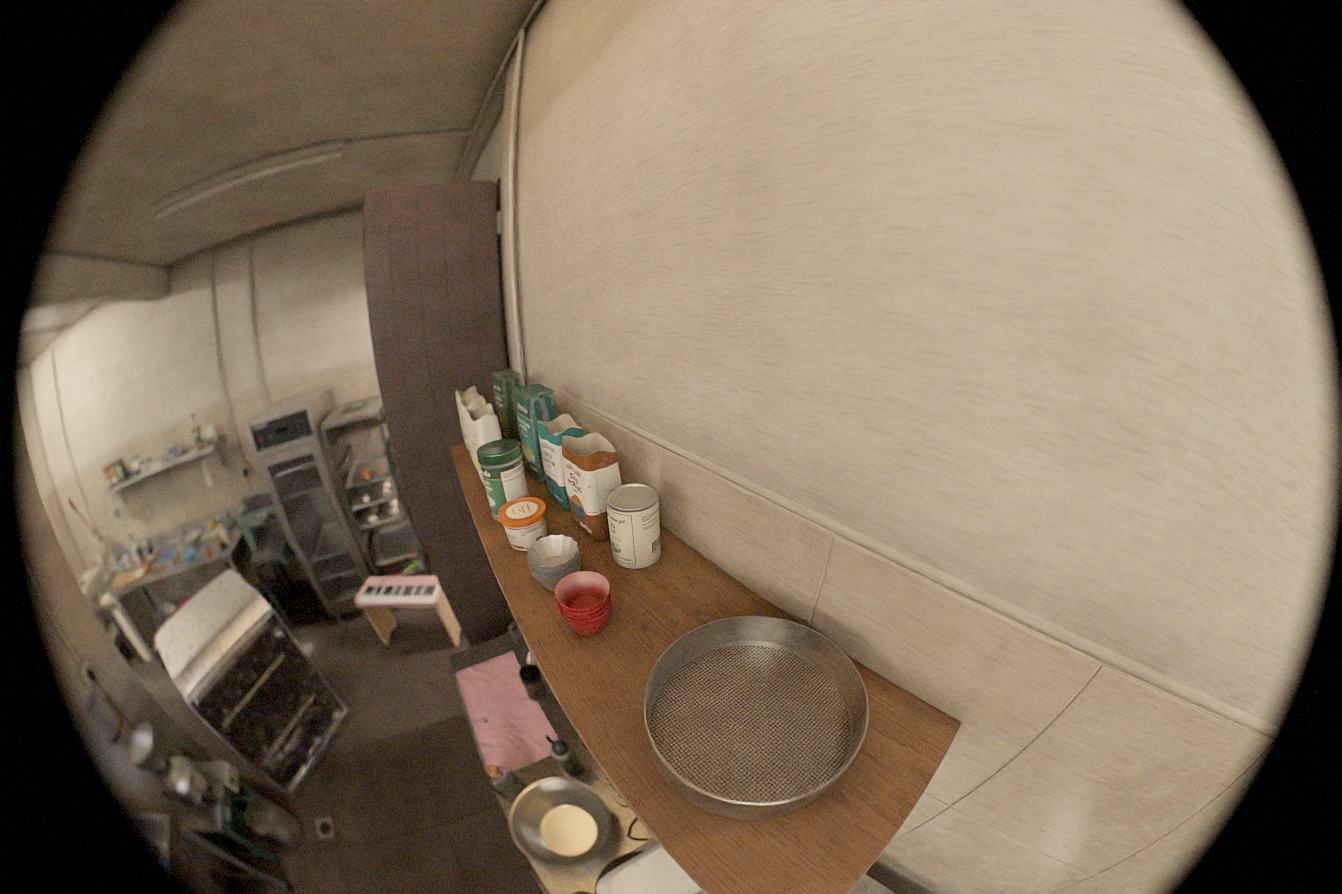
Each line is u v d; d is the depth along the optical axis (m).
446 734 1.404
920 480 0.271
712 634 0.370
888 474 0.295
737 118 0.307
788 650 0.370
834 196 0.264
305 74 0.397
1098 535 0.148
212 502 1.440
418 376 1.064
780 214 0.313
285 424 1.474
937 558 0.267
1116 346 0.122
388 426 1.036
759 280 0.357
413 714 1.461
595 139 0.525
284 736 0.785
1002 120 0.130
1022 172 0.138
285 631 1.046
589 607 0.371
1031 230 0.150
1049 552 0.183
